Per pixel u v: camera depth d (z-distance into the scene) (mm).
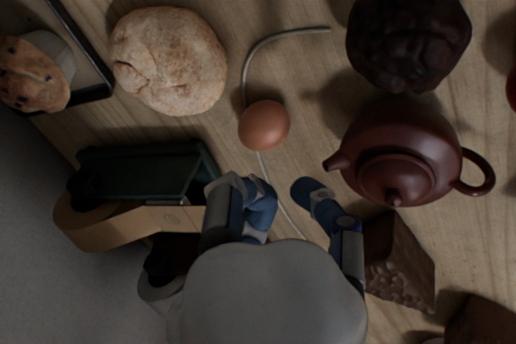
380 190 347
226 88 423
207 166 484
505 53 326
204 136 480
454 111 373
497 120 368
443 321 615
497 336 519
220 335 166
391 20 273
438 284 556
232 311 169
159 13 354
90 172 483
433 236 493
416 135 327
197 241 578
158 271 563
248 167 496
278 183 502
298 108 416
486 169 356
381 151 341
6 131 541
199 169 490
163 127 487
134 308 689
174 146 484
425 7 260
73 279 601
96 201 482
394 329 669
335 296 180
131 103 474
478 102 361
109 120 504
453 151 331
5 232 528
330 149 442
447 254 509
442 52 269
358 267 225
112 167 506
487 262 500
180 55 355
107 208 472
